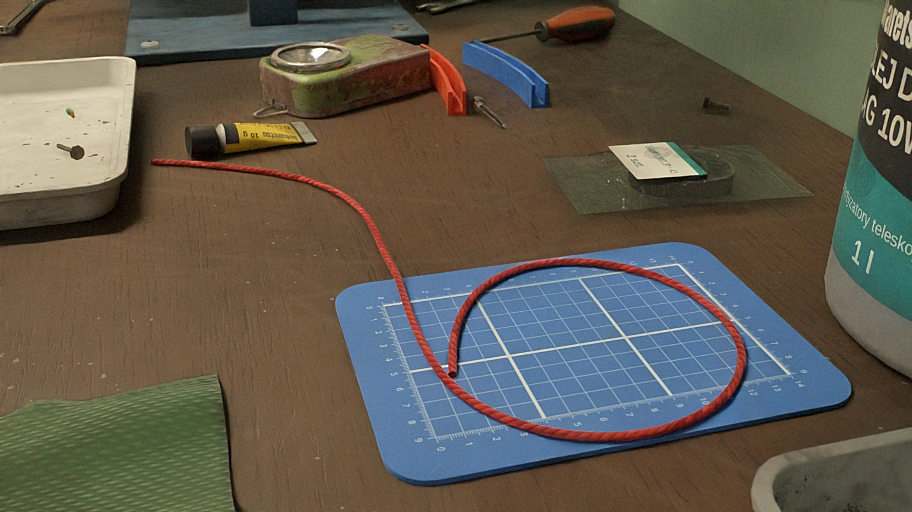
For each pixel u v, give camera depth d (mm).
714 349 366
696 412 325
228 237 454
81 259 434
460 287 408
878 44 351
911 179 328
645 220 473
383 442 316
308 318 389
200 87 659
